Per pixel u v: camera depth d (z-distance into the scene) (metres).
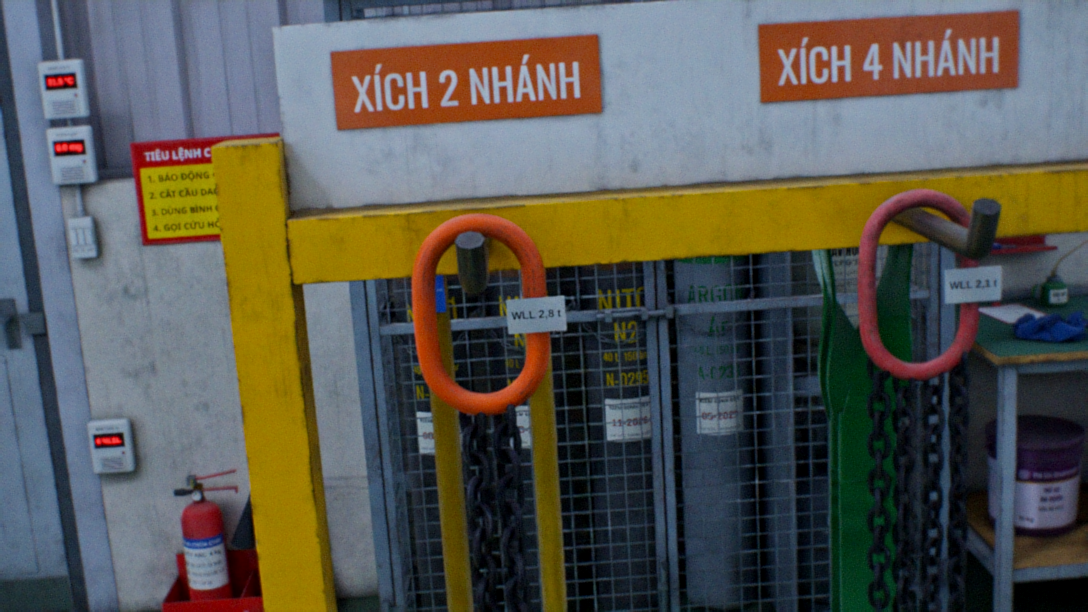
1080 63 1.190
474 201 1.211
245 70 4.106
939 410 1.163
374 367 3.451
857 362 1.338
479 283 0.973
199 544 4.075
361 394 3.466
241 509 4.235
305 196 1.192
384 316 4.036
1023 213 1.190
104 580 4.267
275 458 1.214
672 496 3.555
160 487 4.211
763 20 1.172
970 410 4.250
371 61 1.167
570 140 1.189
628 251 1.185
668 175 1.199
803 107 1.190
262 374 1.197
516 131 1.186
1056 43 1.185
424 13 3.881
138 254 4.050
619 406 3.880
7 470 4.181
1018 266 4.154
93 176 3.955
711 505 3.961
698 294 3.830
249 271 1.177
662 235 1.183
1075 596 3.971
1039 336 3.634
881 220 1.123
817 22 1.173
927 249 3.457
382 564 3.568
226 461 4.200
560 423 3.919
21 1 3.875
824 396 1.379
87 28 4.081
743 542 4.000
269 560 1.235
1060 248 4.147
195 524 4.062
